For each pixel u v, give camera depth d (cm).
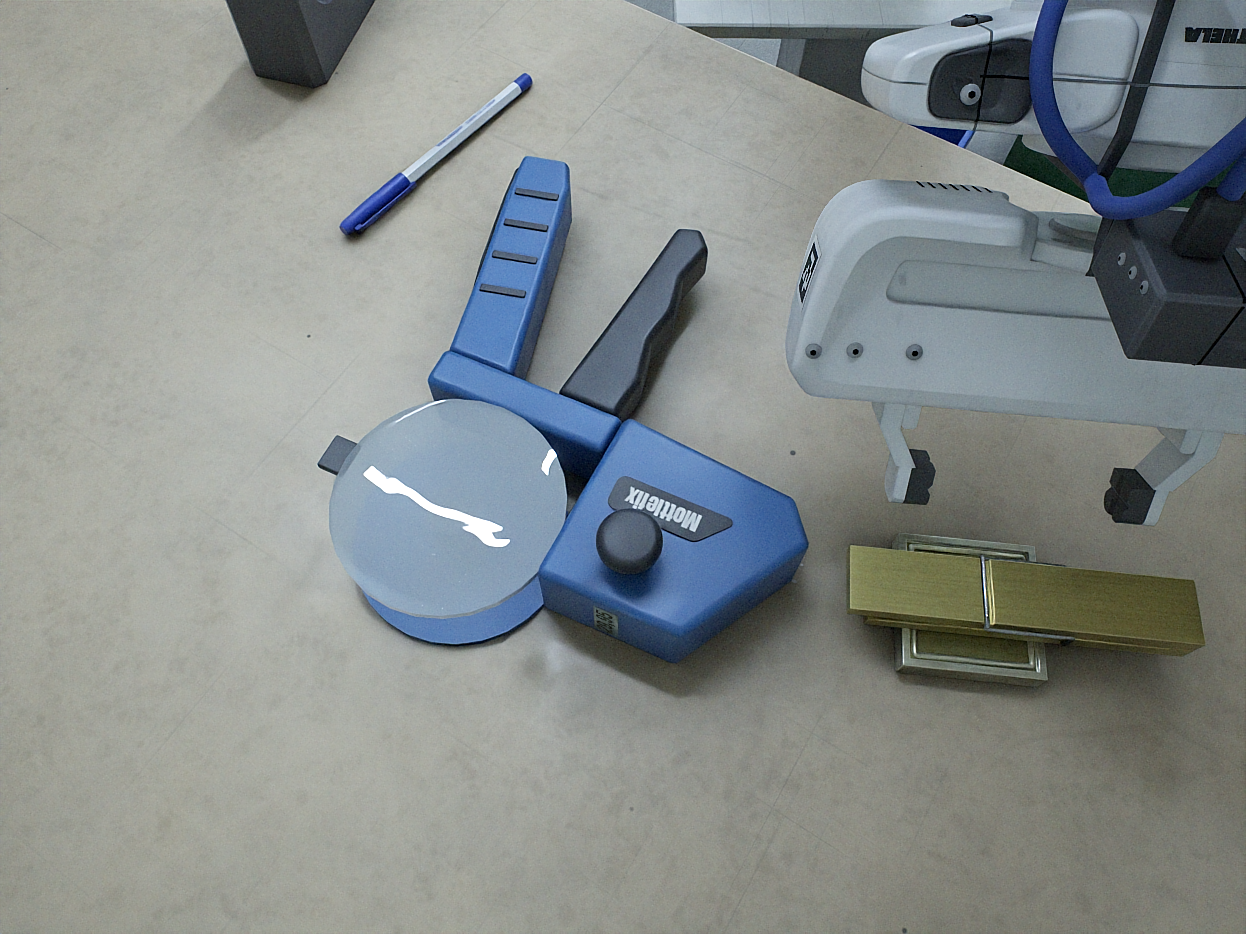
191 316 48.2
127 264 49.6
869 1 64.7
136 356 47.1
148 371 46.7
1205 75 26.7
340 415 45.8
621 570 35.7
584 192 52.3
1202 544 43.4
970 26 29.4
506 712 39.5
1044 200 52.6
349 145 53.6
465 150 53.6
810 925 36.1
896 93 28.7
